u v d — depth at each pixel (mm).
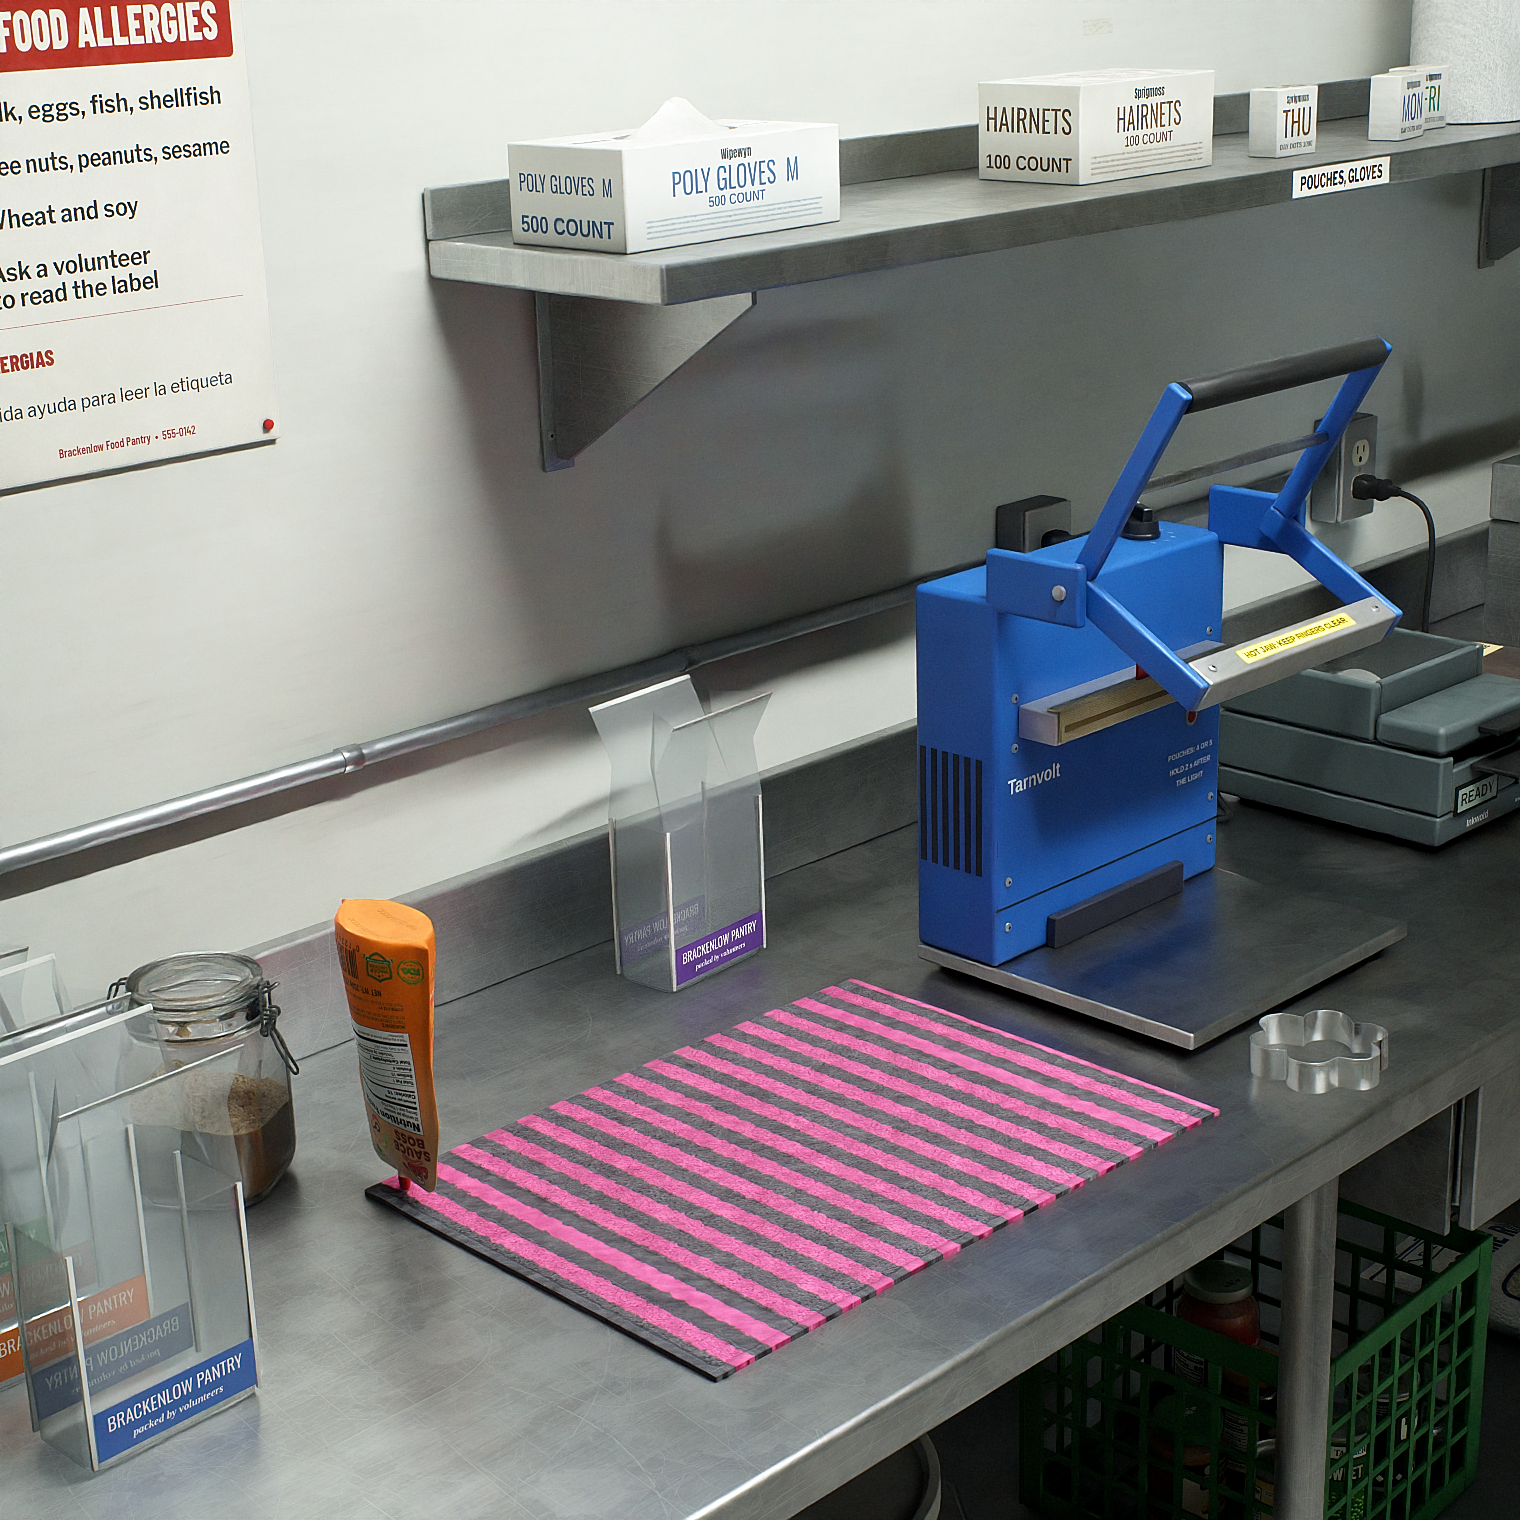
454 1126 1919
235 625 1938
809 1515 1959
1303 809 2492
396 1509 1458
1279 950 2138
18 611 1806
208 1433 1537
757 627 2343
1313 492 2946
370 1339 1633
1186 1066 1981
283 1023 2018
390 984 1726
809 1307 1647
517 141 2034
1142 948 2150
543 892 2188
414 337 2001
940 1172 1818
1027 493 2581
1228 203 2267
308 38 1878
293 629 1977
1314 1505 2051
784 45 2218
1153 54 2581
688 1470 1486
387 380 1991
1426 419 3096
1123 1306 1712
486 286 2041
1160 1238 1731
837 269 1933
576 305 2059
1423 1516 2511
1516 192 3060
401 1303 1675
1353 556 3042
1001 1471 2636
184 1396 1529
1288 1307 2002
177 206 1824
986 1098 1929
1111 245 2596
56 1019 1536
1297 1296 1992
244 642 1947
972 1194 1785
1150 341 2675
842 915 2299
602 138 1934
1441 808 2385
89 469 1817
